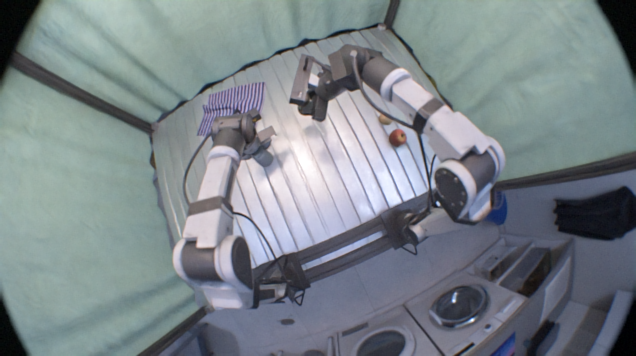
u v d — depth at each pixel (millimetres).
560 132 223
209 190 247
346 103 665
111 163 436
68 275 166
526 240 1020
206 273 197
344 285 1430
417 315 1133
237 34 532
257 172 653
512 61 286
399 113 654
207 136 328
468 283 1115
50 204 163
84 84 266
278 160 666
